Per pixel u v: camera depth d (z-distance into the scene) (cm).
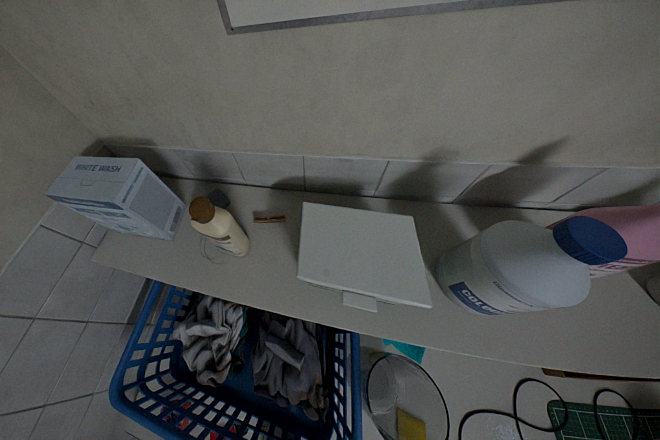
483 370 52.7
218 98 36.8
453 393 51.3
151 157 57.5
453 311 32.6
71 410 47.4
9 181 39.6
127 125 49.5
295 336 56.0
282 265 42.3
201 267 44.9
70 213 49.6
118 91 41.1
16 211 40.5
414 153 36.7
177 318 68.1
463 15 21.0
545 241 20.9
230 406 57.9
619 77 21.6
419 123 31.9
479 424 46.7
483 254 25.6
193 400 53.1
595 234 17.8
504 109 27.3
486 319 31.1
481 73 24.7
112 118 48.6
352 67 27.6
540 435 43.0
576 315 28.8
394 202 46.1
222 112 39.2
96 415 53.2
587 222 18.5
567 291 19.8
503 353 28.3
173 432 41.2
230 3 24.4
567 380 47.6
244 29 26.4
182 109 41.0
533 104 26.0
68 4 29.4
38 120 44.3
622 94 22.7
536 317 29.9
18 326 39.4
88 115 49.9
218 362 54.9
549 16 19.4
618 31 18.8
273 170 49.2
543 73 23.1
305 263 32.5
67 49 35.7
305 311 36.6
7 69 39.4
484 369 52.8
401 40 24.0
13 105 40.3
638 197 32.6
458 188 40.3
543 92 24.6
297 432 50.0
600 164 29.9
